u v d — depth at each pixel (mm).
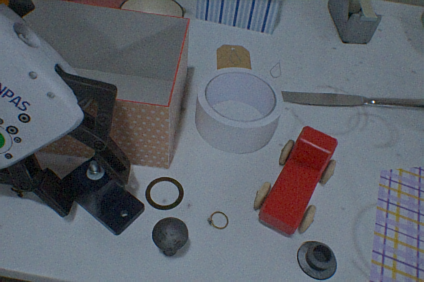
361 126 478
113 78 488
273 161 429
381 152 453
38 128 287
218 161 421
